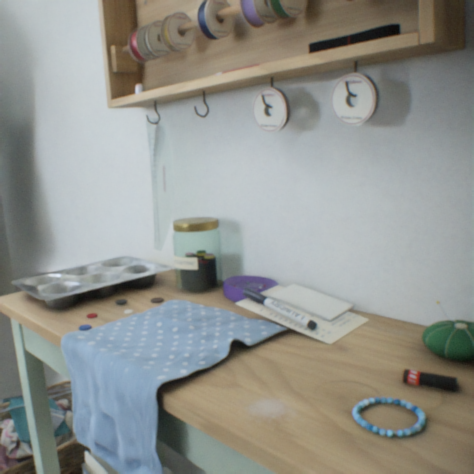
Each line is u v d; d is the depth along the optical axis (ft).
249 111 2.591
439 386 1.497
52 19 4.063
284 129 2.435
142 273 2.958
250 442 1.375
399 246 2.071
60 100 4.219
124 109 3.492
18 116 4.995
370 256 2.192
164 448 3.831
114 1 3.038
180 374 1.753
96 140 3.875
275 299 2.315
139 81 3.226
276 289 2.444
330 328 2.063
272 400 1.569
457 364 1.658
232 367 1.831
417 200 1.969
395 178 2.027
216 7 2.374
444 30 1.579
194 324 2.248
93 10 3.557
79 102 3.970
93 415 2.120
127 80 3.171
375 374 1.661
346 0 1.846
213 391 1.666
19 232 5.587
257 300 2.275
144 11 3.069
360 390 1.569
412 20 1.811
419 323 2.060
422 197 1.949
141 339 2.137
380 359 1.767
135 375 1.769
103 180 3.907
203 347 1.975
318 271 2.440
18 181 5.321
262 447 1.340
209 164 2.915
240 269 2.880
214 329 2.168
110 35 3.054
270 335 2.040
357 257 2.247
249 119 2.602
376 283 2.193
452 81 1.764
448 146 1.826
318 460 1.247
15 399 4.173
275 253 2.643
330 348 1.906
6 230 5.922
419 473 1.146
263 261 2.724
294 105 2.358
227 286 2.593
